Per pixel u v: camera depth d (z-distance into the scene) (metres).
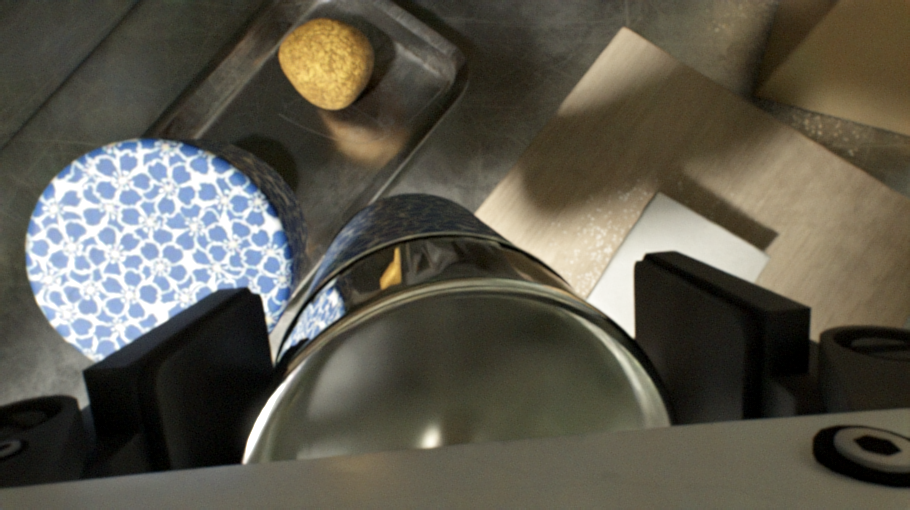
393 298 0.071
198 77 0.373
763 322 0.062
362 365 0.080
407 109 0.378
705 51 0.365
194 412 0.070
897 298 0.308
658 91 0.346
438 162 0.369
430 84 0.380
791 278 0.316
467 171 0.366
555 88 0.371
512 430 0.085
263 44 0.390
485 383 0.083
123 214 0.142
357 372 0.080
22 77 0.386
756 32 0.364
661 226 0.295
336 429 0.081
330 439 0.081
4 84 0.379
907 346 0.056
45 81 0.401
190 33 0.410
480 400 0.084
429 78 0.381
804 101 0.342
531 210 0.340
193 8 0.414
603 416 0.087
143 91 0.404
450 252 0.089
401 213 0.140
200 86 0.371
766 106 0.354
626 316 0.288
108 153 0.138
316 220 0.369
